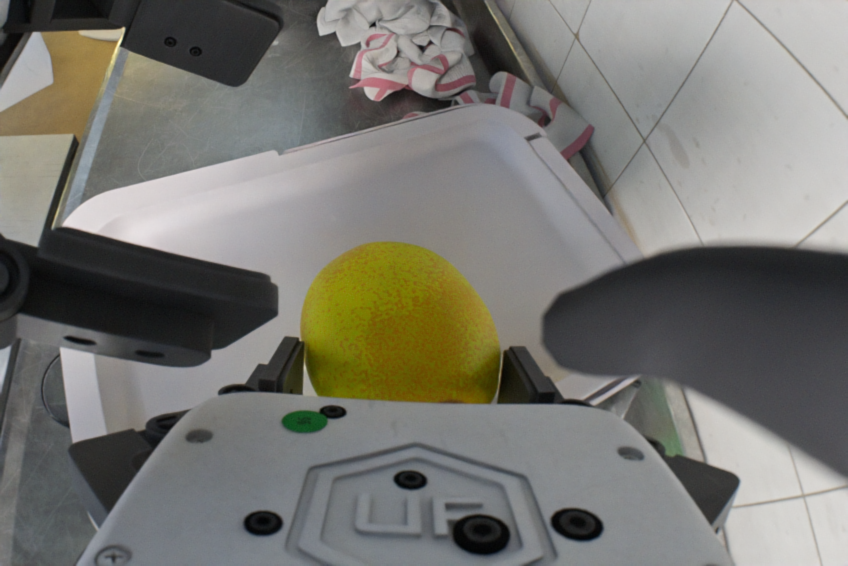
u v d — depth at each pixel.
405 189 0.279
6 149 0.806
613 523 0.053
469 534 0.054
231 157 0.724
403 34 0.814
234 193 0.268
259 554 0.052
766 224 0.319
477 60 0.888
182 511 0.061
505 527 0.055
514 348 0.154
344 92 0.824
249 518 0.059
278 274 0.242
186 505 0.062
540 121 0.664
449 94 0.784
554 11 0.683
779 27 0.302
